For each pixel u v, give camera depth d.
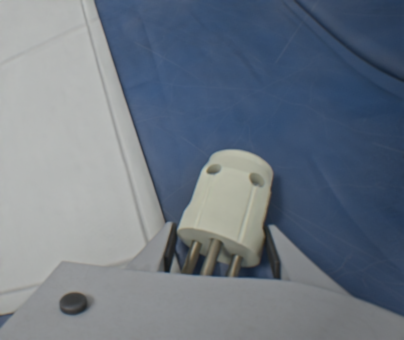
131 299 0.063
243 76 0.196
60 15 0.316
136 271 0.073
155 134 0.200
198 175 0.175
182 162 0.183
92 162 0.204
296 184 0.150
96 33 0.277
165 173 0.184
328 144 0.153
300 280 0.090
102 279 0.072
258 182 0.139
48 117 0.244
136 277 0.071
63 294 0.067
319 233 0.135
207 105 0.196
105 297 0.065
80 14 0.303
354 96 0.160
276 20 0.208
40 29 0.317
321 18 0.196
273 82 0.185
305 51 0.186
